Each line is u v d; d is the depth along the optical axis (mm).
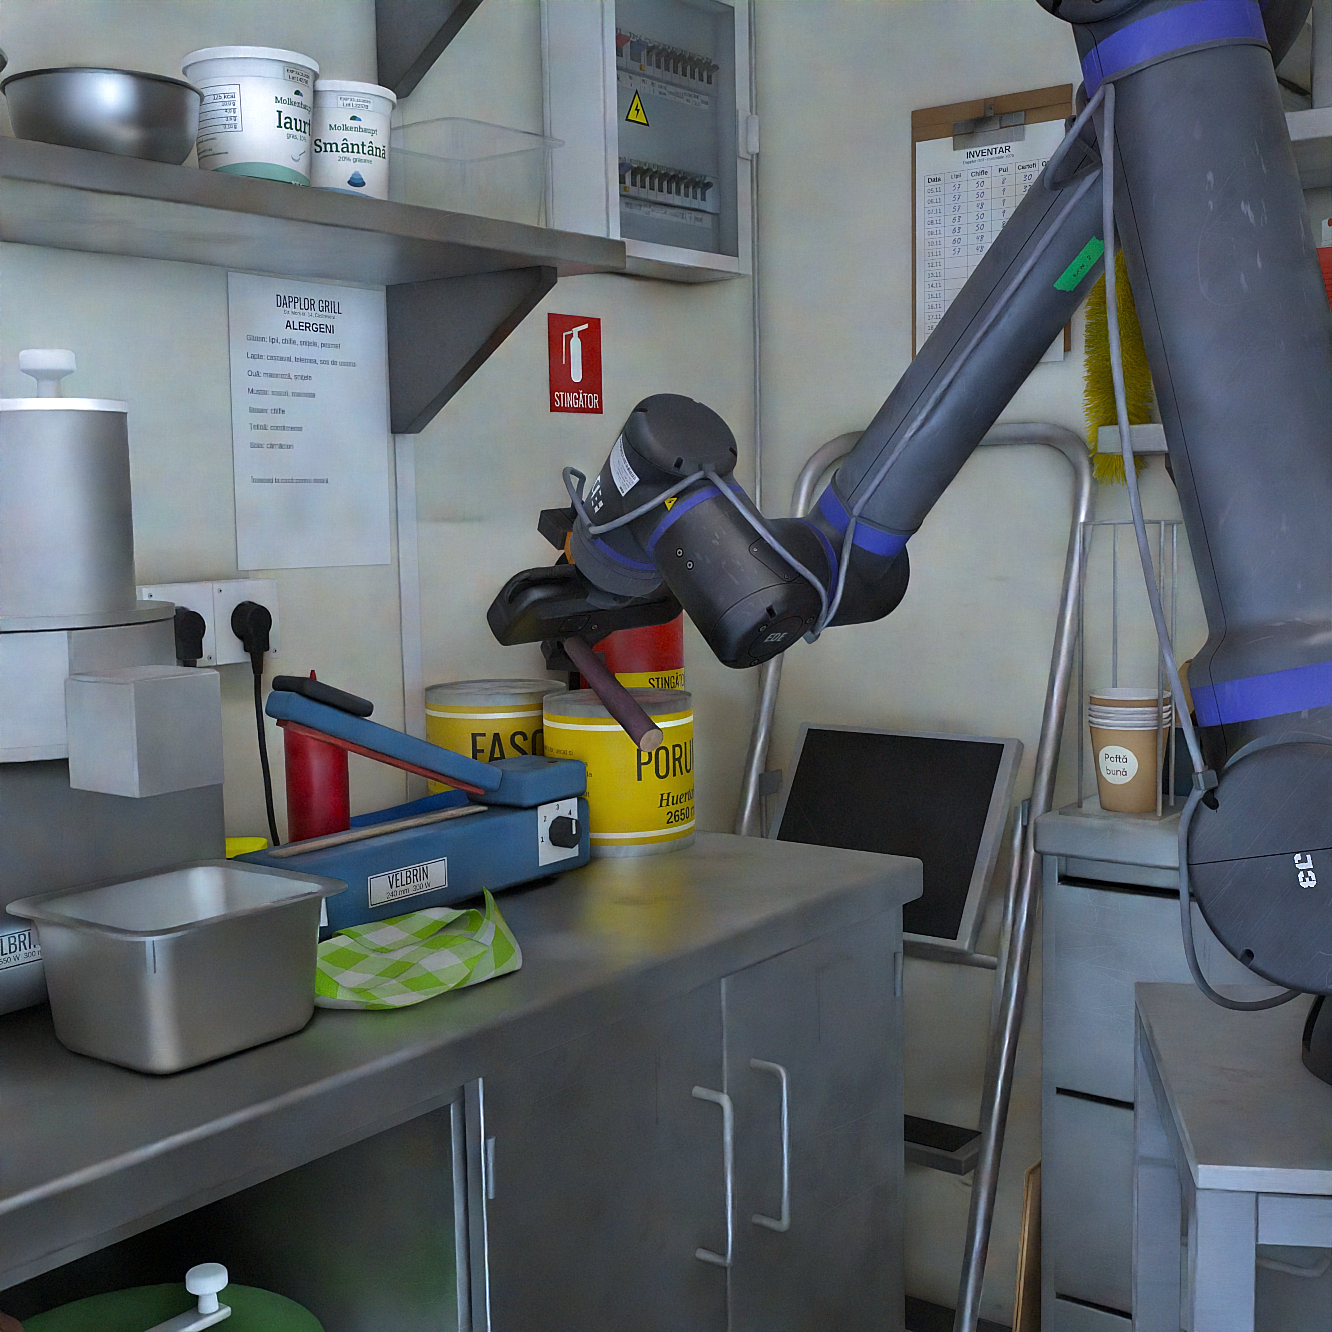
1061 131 2112
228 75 1443
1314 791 1025
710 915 1440
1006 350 1358
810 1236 1560
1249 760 1052
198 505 1675
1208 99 1068
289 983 1120
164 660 1197
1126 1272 1752
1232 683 1063
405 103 1868
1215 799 1080
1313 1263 1632
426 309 1820
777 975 1495
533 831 1534
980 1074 2317
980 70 2178
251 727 1740
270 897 1181
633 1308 1350
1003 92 2162
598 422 2156
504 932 1260
